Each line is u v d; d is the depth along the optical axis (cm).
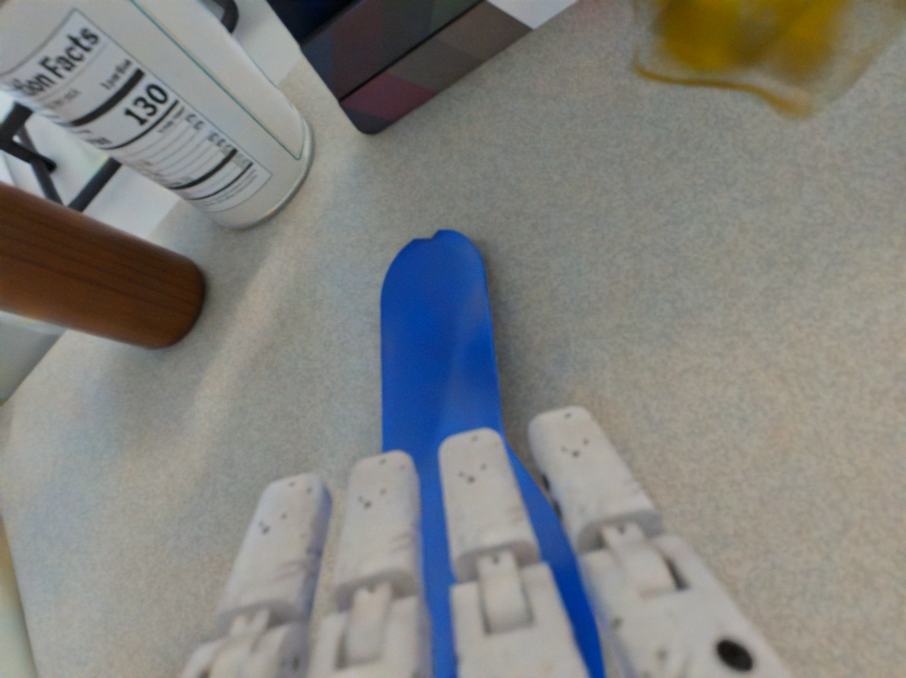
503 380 15.1
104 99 14.4
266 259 21.1
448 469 8.0
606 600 5.3
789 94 14.1
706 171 14.4
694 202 14.3
